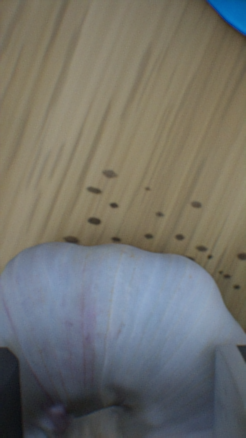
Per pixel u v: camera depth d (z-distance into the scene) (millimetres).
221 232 239
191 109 211
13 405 96
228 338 114
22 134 184
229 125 221
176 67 202
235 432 85
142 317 108
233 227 241
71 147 193
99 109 193
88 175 200
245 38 211
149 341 106
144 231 220
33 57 177
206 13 200
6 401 91
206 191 227
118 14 185
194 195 225
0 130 180
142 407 105
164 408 105
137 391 104
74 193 200
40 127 186
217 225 236
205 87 210
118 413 104
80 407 106
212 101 214
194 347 108
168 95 204
